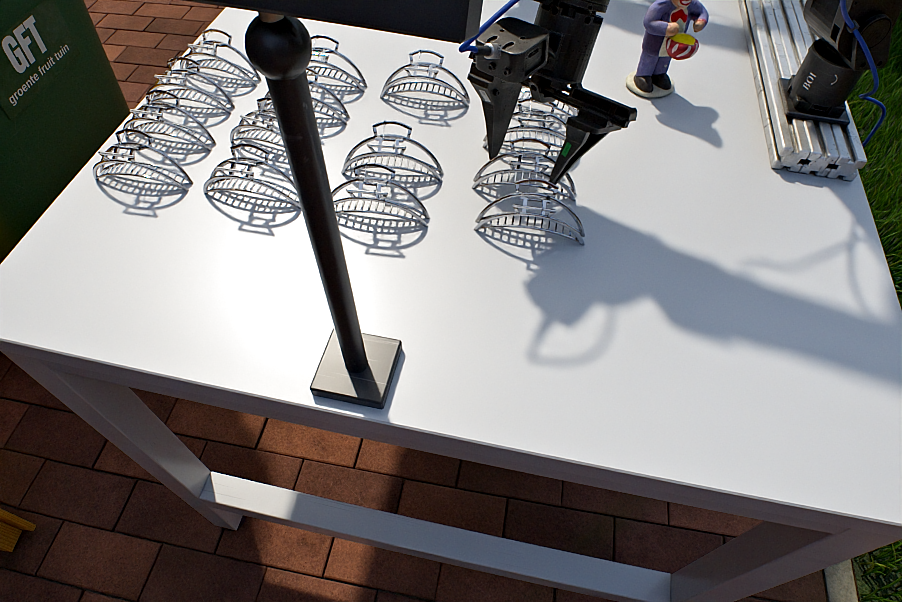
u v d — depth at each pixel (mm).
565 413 447
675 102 688
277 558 1039
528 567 831
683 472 420
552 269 532
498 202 546
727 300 513
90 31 1019
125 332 485
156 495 1101
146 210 570
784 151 599
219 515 966
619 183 602
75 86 1003
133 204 575
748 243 555
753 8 771
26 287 512
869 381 466
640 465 423
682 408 450
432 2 190
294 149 271
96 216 565
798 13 766
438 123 656
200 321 493
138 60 1985
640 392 458
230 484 896
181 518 1077
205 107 670
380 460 1152
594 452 428
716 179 608
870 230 568
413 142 583
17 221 961
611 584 818
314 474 1132
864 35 527
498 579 1024
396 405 449
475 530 1074
